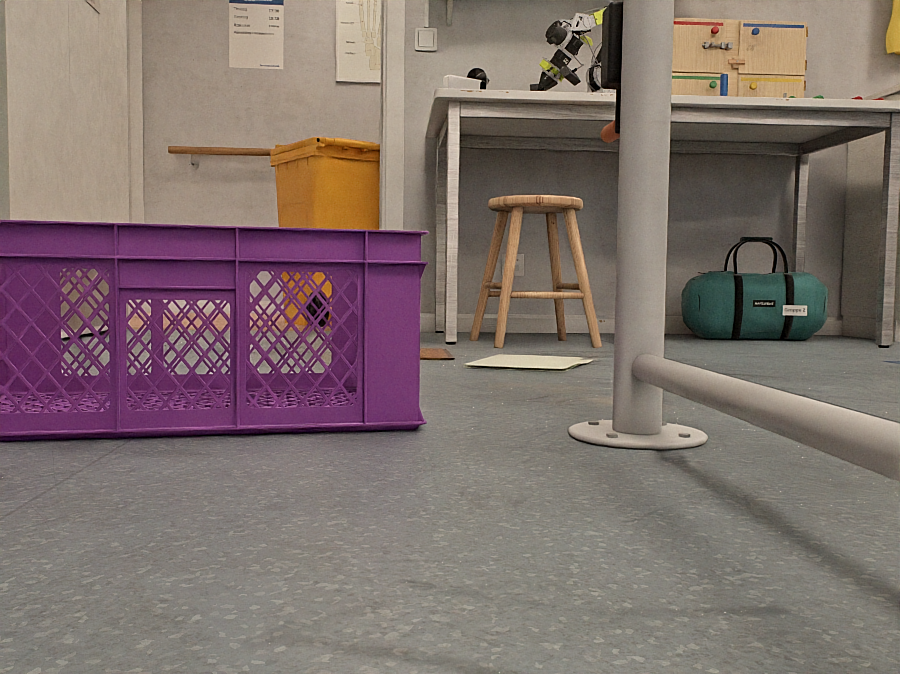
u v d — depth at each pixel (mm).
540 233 3231
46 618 467
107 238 973
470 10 3161
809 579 545
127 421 990
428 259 3207
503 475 825
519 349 2407
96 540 606
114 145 2940
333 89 4727
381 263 1043
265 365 1863
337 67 4703
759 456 935
